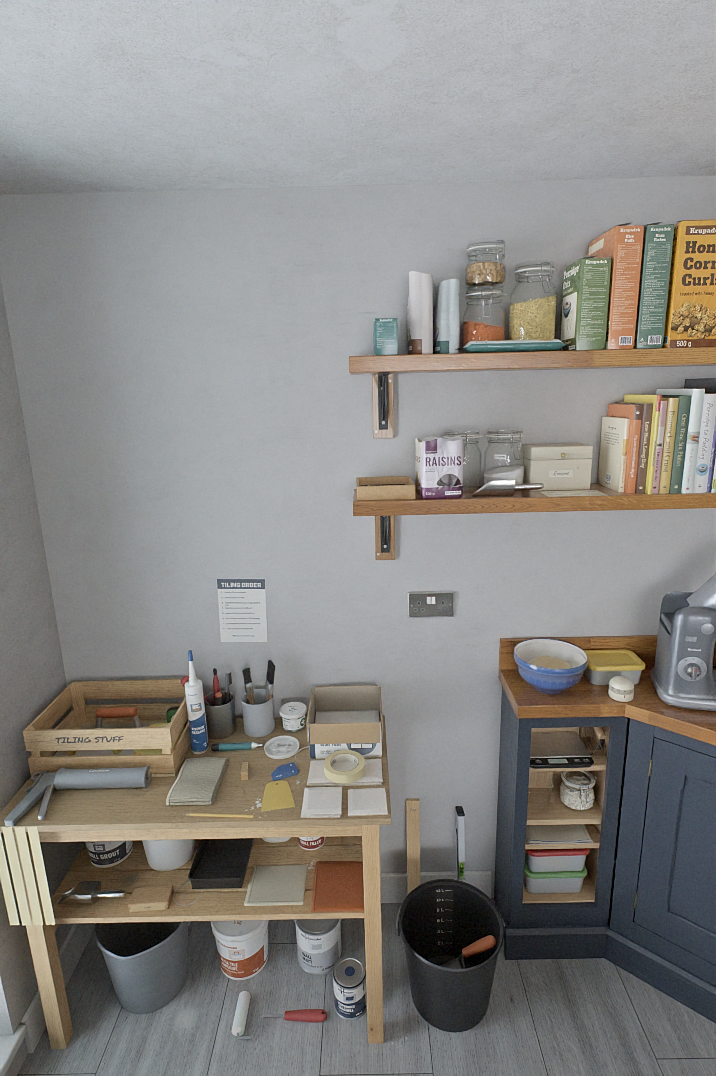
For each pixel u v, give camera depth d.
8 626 1.594
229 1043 1.650
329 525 1.763
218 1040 1.659
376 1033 1.631
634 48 0.939
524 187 1.539
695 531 1.767
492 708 1.913
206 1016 1.723
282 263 1.585
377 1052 1.619
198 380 1.660
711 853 1.604
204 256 1.581
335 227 1.563
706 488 1.546
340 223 1.561
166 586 1.811
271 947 1.932
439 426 1.691
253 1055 1.619
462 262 1.584
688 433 1.505
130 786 1.551
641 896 1.756
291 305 1.611
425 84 1.035
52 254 1.579
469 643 1.857
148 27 0.855
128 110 1.104
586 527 1.764
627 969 1.821
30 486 1.714
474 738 1.940
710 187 1.539
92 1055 1.629
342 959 1.758
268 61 0.951
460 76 1.011
